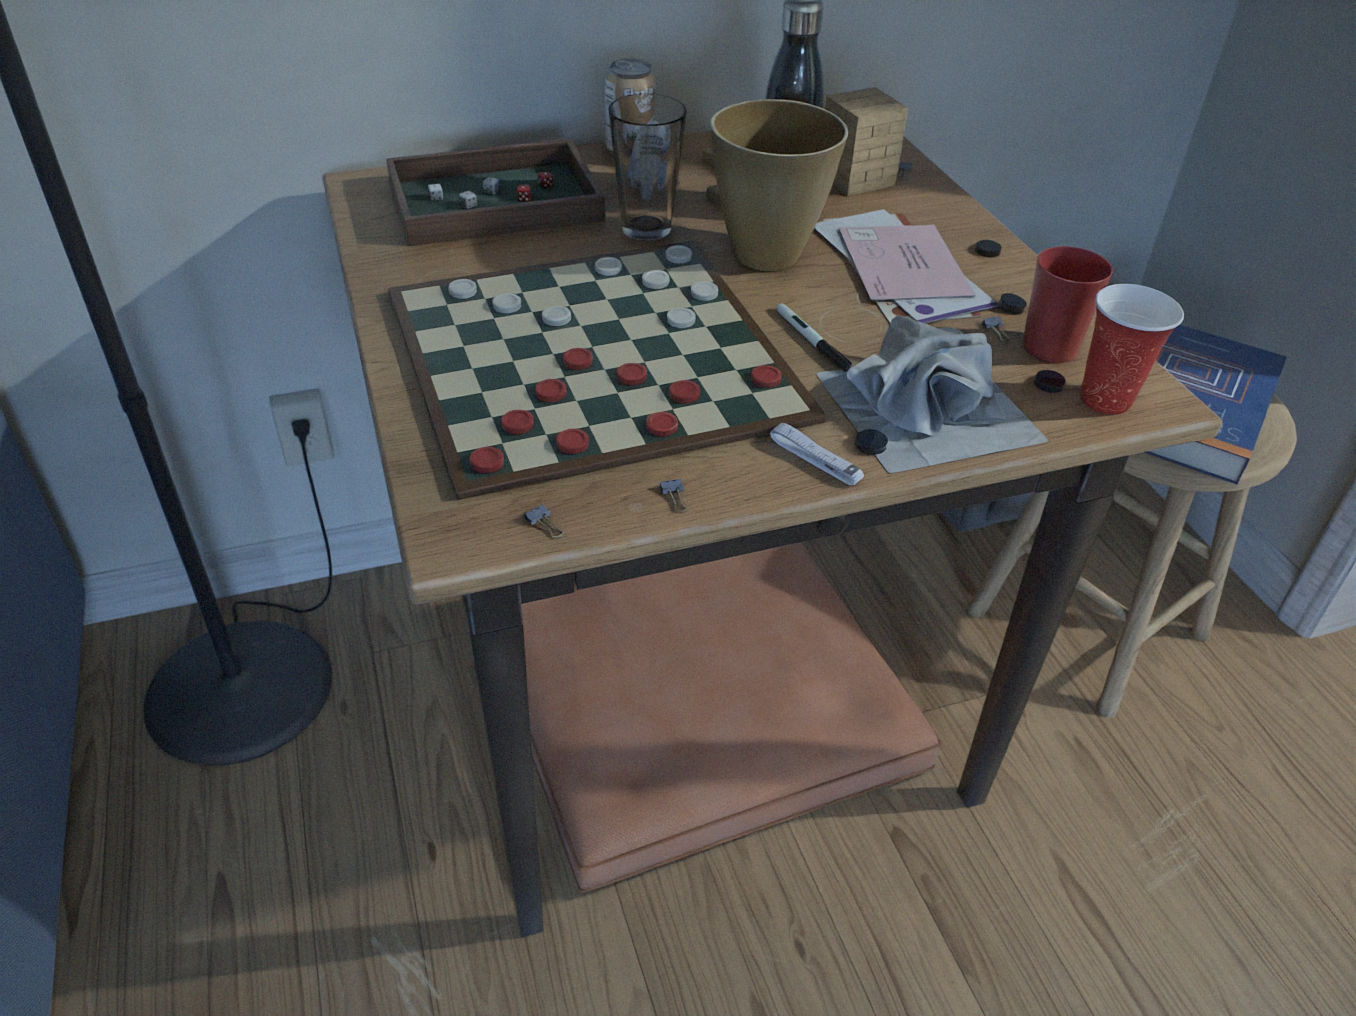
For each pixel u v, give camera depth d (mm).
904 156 1527
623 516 966
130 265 1473
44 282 1452
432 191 1372
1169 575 1970
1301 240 1728
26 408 1557
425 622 1839
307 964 1405
